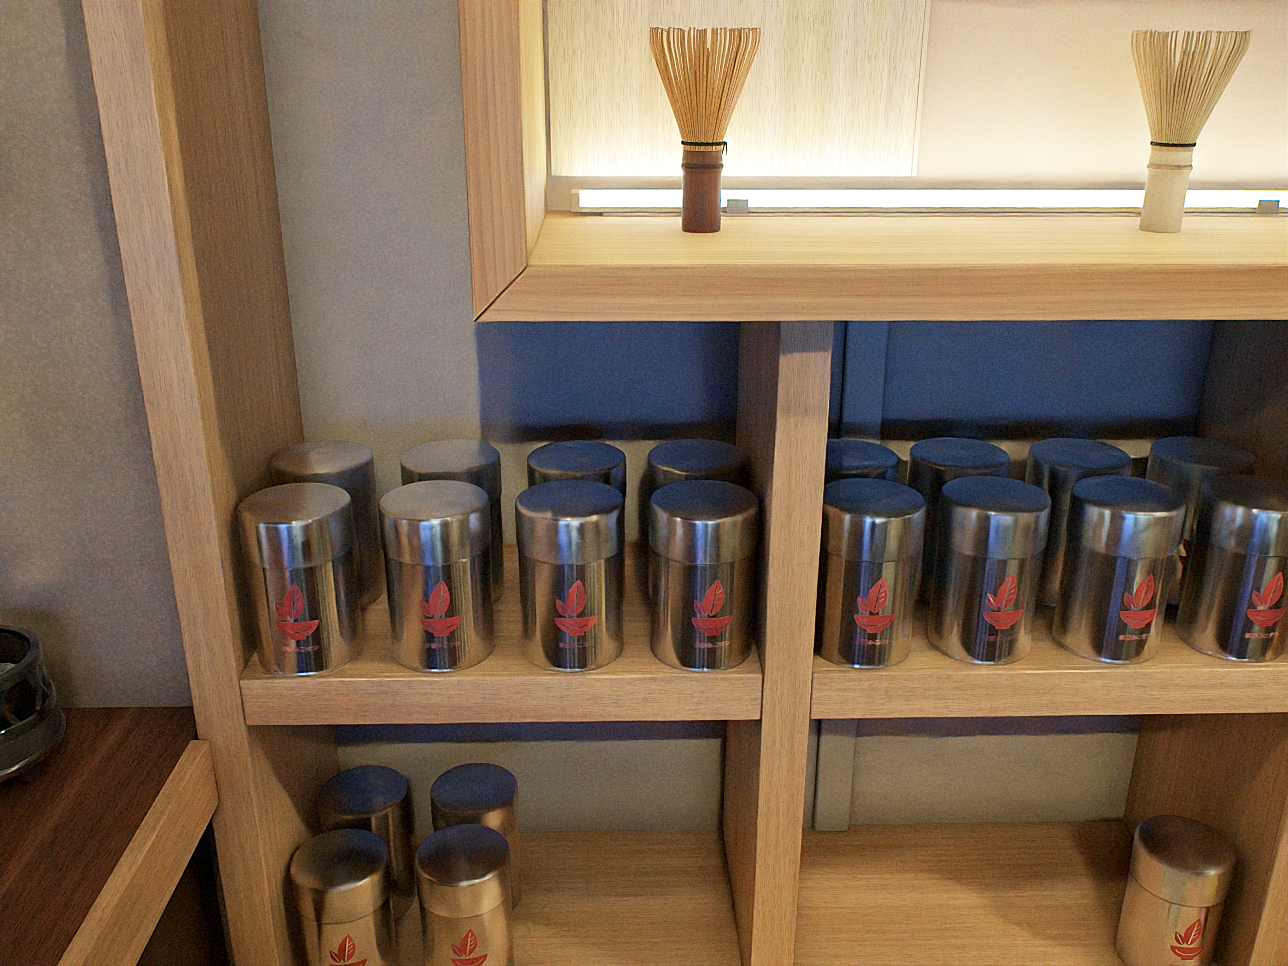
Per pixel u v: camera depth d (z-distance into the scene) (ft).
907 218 2.402
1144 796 3.219
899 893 3.071
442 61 2.549
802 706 2.396
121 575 2.386
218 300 2.242
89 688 2.480
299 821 2.789
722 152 2.211
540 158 2.258
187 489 2.186
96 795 2.205
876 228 2.275
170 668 2.467
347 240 2.685
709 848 3.240
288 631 2.313
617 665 2.401
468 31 1.753
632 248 2.052
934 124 2.459
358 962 2.672
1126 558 2.324
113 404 2.253
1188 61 2.077
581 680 2.363
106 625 2.426
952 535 2.352
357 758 3.196
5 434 2.269
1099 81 2.437
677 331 2.784
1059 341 2.836
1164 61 2.097
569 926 2.954
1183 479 2.563
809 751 3.228
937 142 2.473
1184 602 2.490
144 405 2.256
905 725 3.225
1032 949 2.883
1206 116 2.151
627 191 2.416
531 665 2.400
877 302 1.922
